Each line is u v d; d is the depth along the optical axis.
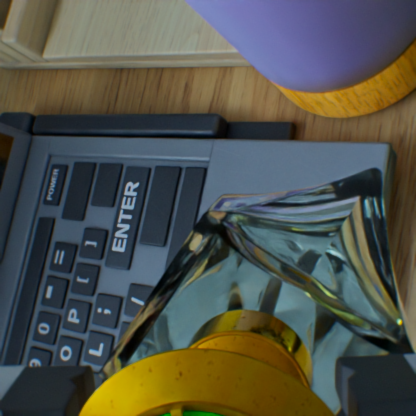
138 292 0.320
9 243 0.375
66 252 0.351
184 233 0.314
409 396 0.082
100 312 0.329
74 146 0.367
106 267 0.337
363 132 0.304
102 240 0.340
